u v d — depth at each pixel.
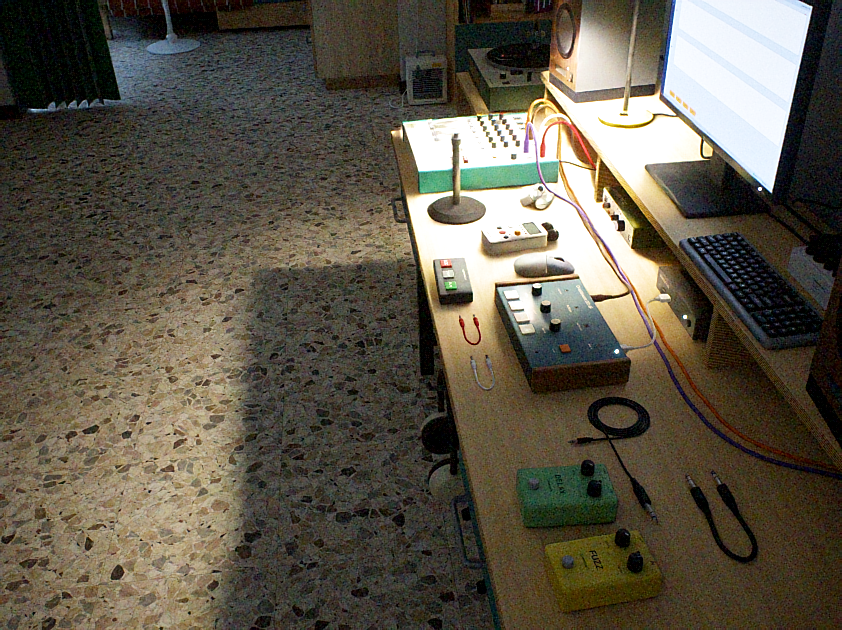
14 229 3.429
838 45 1.421
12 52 4.425
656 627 0.910
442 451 1.530
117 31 6.092
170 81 5.048
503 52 2.703
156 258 3.187
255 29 6.028
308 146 4.103
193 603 1.849
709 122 1.455
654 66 1.922
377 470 2.185
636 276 1.534
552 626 0.915
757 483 1.087
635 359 1.320
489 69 2.604
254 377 2.538
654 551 0.998
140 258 3.190
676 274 1.448
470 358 1.335
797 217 1.413
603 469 1.060
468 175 1.843
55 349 2.694
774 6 1.211
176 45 5.609
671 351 1.326
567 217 1.742
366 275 3.034
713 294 1.225
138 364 2.612
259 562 1.940
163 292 2.974
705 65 1.452
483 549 1.127
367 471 2.183
